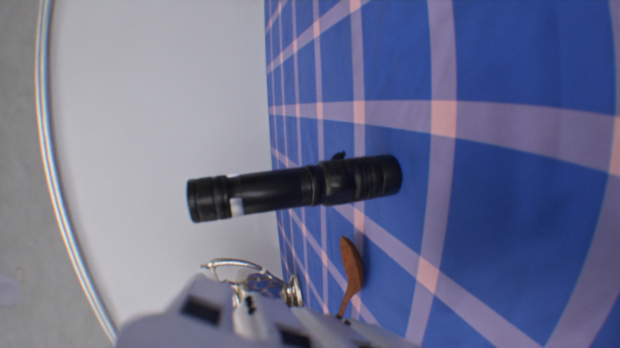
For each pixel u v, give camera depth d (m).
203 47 0.531
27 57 1.323
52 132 0.438
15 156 1.295
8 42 1.026
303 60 0.325
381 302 0.209
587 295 0.058
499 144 0.096
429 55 0.126
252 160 0.634
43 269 1.499
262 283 0.481
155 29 0.482
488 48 0.091
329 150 0.281
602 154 0.054
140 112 0.520
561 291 0.069
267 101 0.611
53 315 1.452
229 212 0.138
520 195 0.088
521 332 0.085
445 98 0.122
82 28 0.413
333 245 0.305
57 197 0.460
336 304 0.320
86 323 1.948
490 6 0.083
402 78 0.151
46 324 1.312
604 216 0.054
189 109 0.557
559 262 0.071
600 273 0.054
